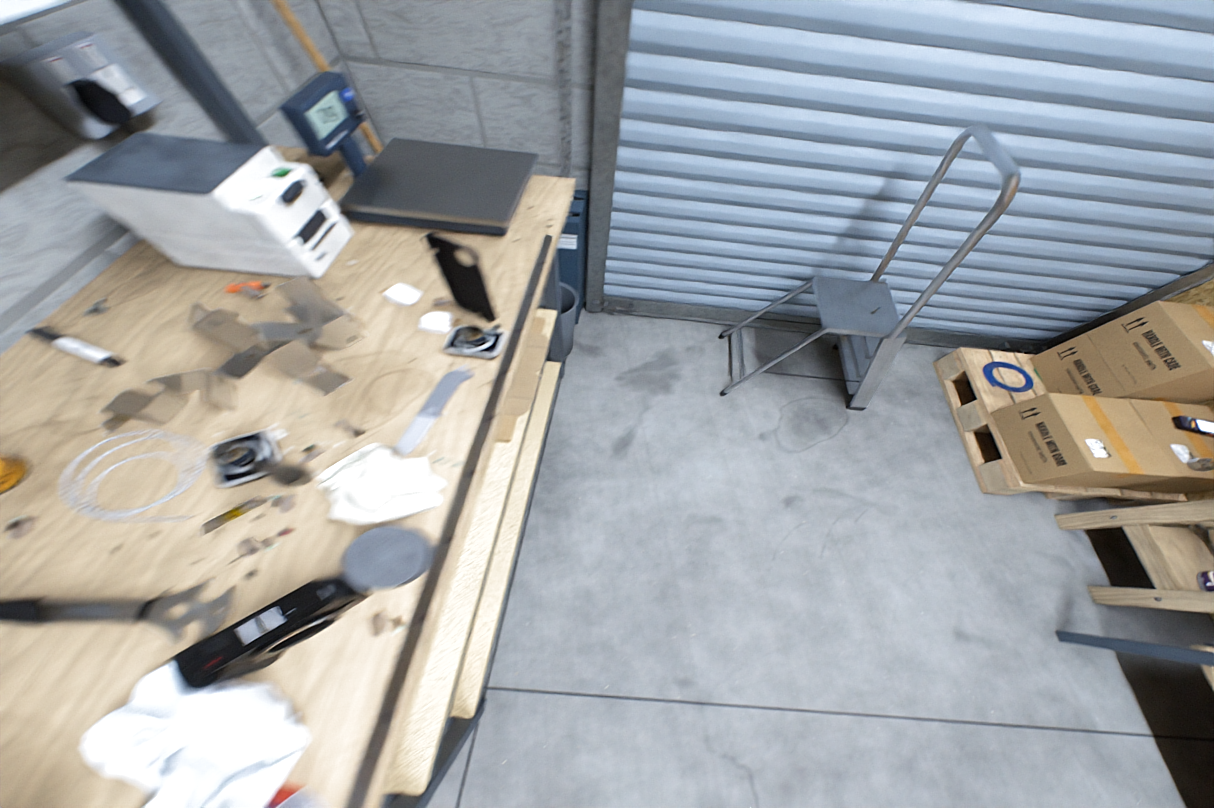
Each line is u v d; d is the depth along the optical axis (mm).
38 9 370
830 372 1716
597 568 1231
